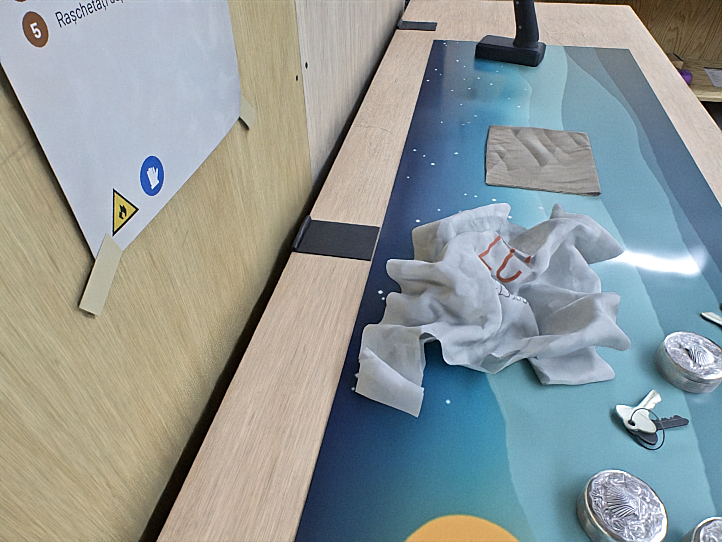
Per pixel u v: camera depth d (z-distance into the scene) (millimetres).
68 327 253
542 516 331
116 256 278
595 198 607
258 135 466
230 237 432
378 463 360
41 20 208
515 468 356
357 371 421
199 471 359
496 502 338
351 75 826
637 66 928
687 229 559
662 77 891
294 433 380
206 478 355
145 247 310
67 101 227
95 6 236
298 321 466
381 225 575
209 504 341
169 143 312
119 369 299
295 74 548
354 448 369
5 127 203
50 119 219
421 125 760
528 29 914
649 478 349
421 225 572
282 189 551
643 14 2911
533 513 332
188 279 368
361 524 329
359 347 440
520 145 700
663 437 347
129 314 302
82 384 268
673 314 464
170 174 318
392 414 390
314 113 640
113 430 300
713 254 527
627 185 628
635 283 495
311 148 646
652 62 946
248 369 426
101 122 251
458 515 332
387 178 651
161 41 290
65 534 269
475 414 389
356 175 658
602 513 312
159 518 369
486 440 372
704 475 350
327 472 356
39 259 229
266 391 409
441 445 370
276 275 567
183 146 328
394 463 360
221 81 369
